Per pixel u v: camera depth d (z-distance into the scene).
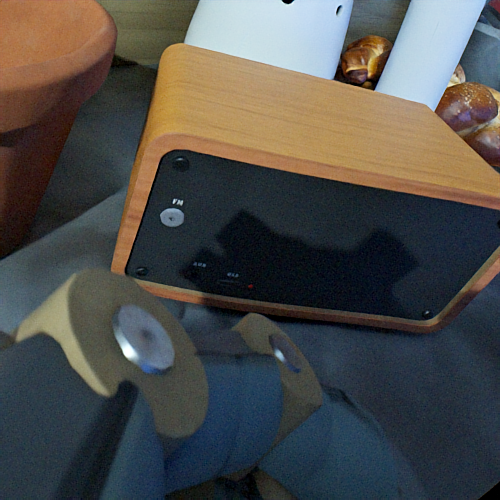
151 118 0.133
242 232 0.126
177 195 0.124
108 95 0.296
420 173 0.114
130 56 0.352
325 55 0.248
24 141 0.111
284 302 0.137
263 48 0.245
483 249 0.118
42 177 0.136
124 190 0.205
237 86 0.151
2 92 0.090
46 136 0.119
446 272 0.124
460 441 0.108
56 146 0.132
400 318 0.136
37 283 0.142
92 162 0.221
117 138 0.248
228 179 0.119
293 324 0.142
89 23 0.151
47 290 0.140
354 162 0.114
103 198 0.196
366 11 0.554
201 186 0.121
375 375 0.123
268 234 0.125
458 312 0.128
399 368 0.127
